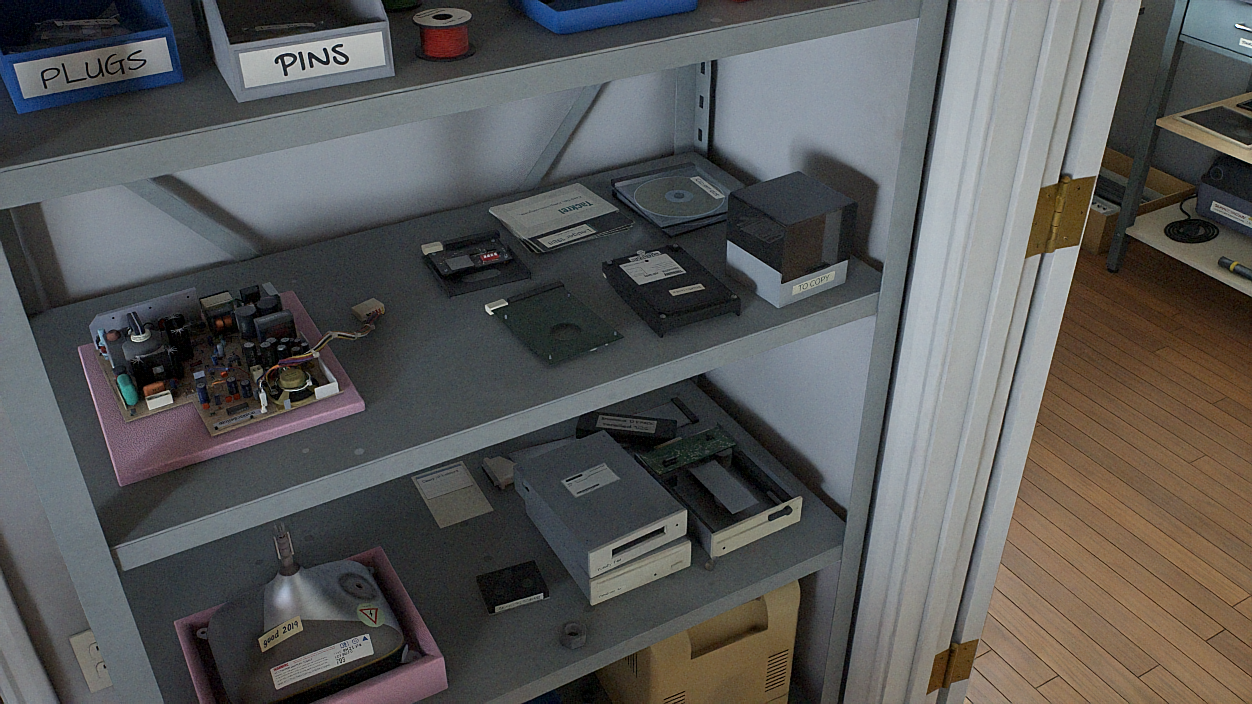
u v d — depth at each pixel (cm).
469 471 166.3
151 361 111.8
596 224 143.3
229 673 124.3
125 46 86.7
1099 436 261.2
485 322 125.6
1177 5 281.7
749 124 154.0
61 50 84.6
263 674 123.1
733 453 164.9
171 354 112.3
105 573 96.5
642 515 145.6
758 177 155.8
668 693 161.1
